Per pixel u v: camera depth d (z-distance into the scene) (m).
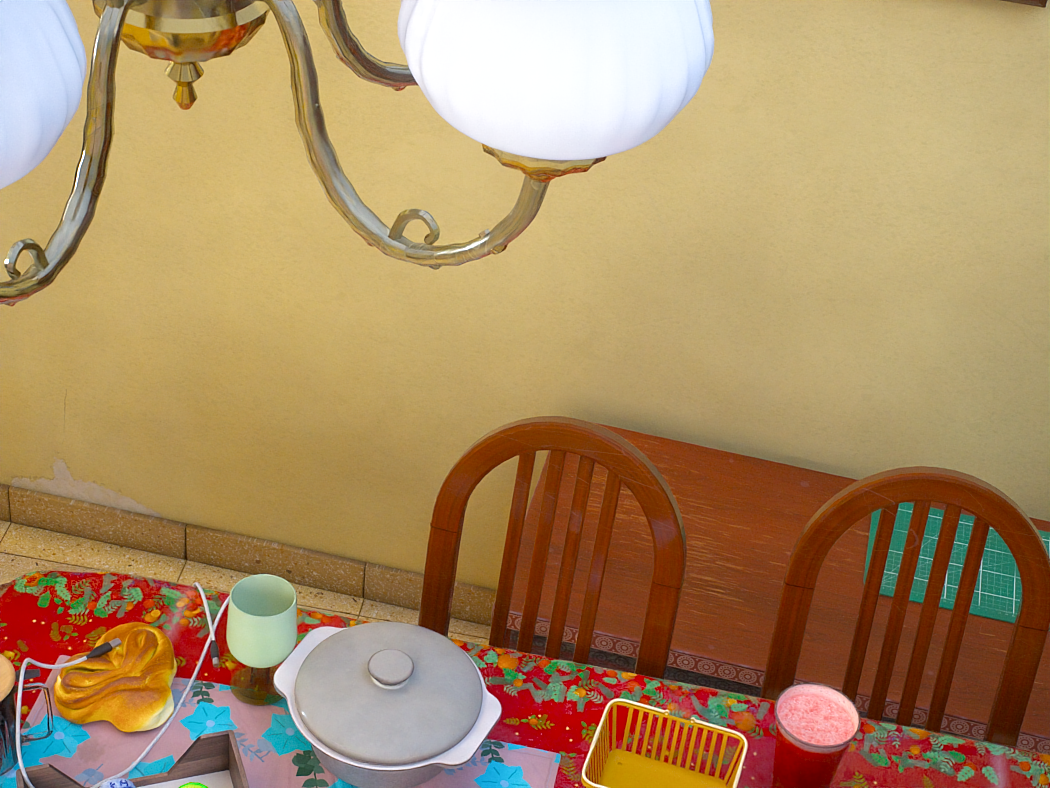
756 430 3.318
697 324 3.219
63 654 2.516
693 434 3.350
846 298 3.133
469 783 2.411
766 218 3.079
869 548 3.142
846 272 3.105
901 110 2.928
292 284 3.343
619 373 3.308
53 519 3.765
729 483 3.236
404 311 3.327
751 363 3.241
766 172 3.033
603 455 2.504
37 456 3.696
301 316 3.379
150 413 3.577
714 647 2.950
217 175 3.247
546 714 2.507
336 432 3.512
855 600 3.053
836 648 2.971
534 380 3.354
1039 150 2.920
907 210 3.021
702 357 3.255
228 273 3.358
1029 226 2.994
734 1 2.883
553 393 3.361
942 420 3.229
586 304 3.242
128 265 3.393
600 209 3.132
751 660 2.936
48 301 3.476
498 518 3.549
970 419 3.216
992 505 2.494
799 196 3.045
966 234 3.024
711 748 2.417
